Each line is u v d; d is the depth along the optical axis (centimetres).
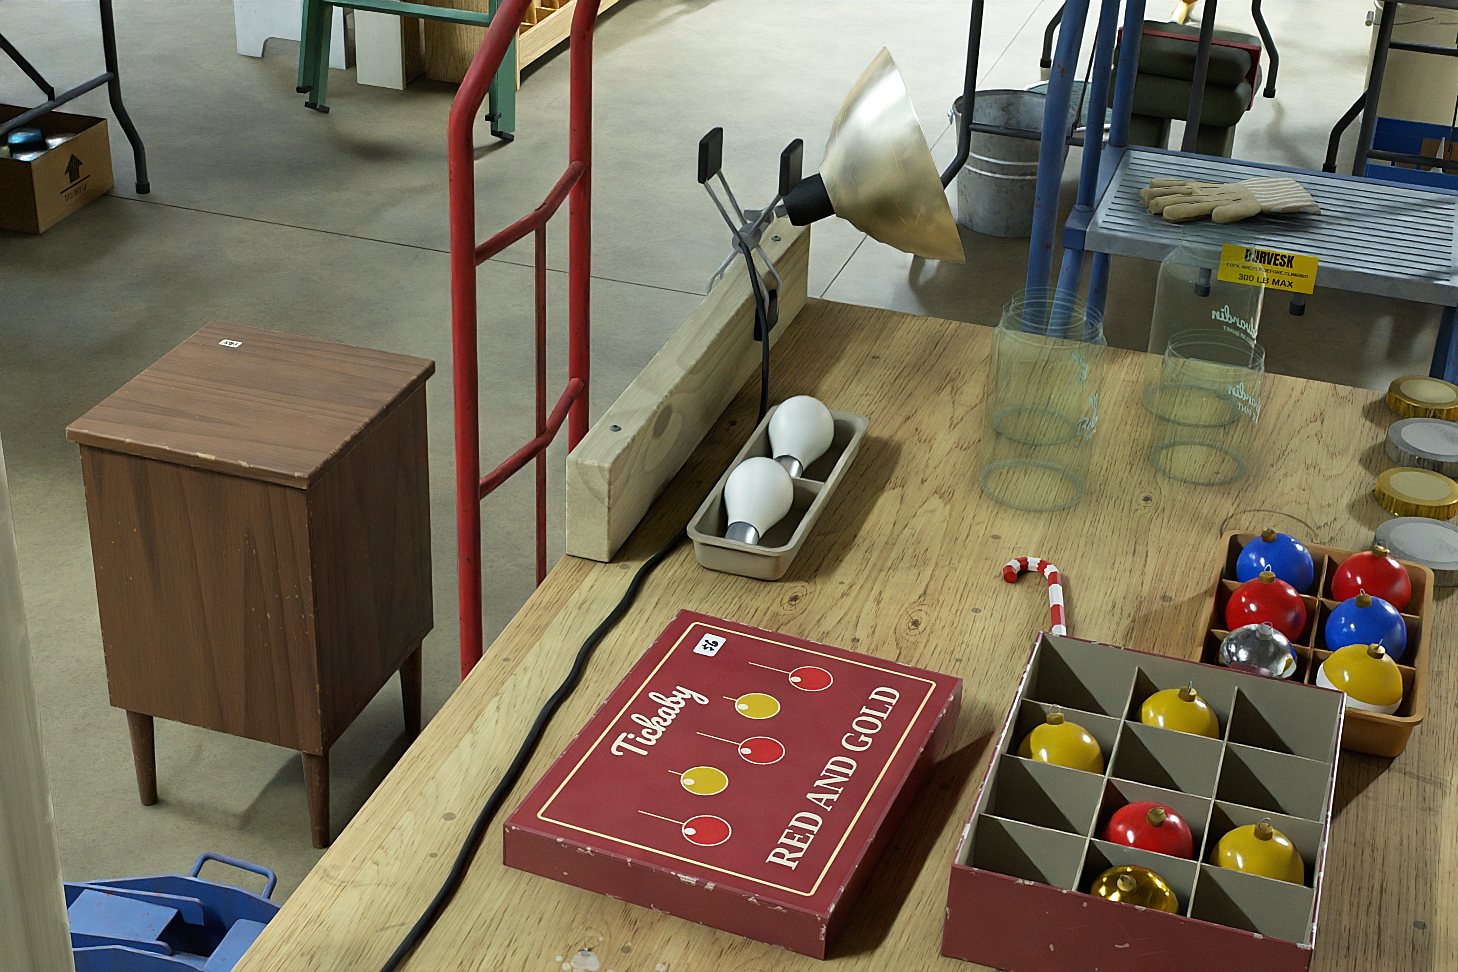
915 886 135.5
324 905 131.6
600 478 165.6
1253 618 157.2
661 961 128.3
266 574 252.1
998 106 476.8
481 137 510.5
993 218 465.4
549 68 559.8
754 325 198.1
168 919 242.1
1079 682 150.6
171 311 415.1
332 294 425.4
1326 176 297.6
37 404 377.9
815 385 199.5
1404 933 133.4
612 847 132.4
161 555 255.9
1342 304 442.1
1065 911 125.4
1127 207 283.7
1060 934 126.3
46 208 447.1
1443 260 271.6
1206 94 473.0
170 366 265.9
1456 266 269.9
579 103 244.4
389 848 136.7
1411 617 160.0
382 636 273.2
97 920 241.5
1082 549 174.4
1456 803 145.7
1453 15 518.0
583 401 262.8
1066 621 164.4
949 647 160.5
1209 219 281.0
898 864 137.4
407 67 540.4
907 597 166.6
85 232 448.5
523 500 354.4
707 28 597.7
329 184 478.9
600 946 129.3
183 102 524.0
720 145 195.3
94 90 529.3
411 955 127.9
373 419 256.2
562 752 141.1
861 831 134.9
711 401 188.9
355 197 472.6
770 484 171.0
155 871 266.7
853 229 467.9
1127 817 133.1
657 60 569.7
